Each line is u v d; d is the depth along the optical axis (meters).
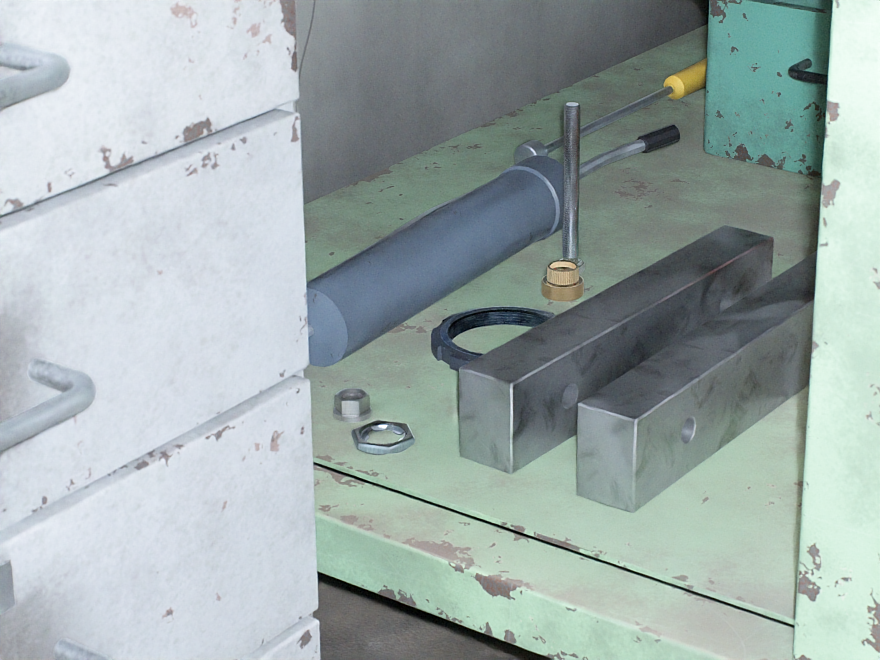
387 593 1.284
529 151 1.816
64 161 0.911
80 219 0.927
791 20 1.768
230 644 1.081
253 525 1.073
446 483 1.322
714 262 1.479
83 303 0.940
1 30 0.867
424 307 1.536
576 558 1.246
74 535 0.970
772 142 1.816
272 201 1.027
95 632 0.996
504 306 1.537
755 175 1.812
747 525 1.271
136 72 0.934
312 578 1.124
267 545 1.086
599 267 1.633
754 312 1.401
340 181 2.010
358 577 1.294
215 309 1.012
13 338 0.911
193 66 0.962
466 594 1.245
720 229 1.534
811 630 1.108
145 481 1.000
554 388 1.345
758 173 1.816
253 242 1.023
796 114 1.793
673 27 2.434
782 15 1.771
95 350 0.953
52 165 0.906
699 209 1.741
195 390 1.014
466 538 1.269
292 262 1.050
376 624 1.521
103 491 0.979
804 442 1.367
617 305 1.414
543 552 1.253
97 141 0.924
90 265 0.938
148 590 1.020
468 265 1.563
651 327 1.419
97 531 0.982
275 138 1.019
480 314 1.529
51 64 0.843
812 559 1.093
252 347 1.041
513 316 1.532
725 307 1.499
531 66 2.222
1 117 0.877
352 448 1.366
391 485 1.324
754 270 1.510
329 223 1.722
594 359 1.374
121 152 0.938
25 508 0.941
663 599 1.204
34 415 0.877
